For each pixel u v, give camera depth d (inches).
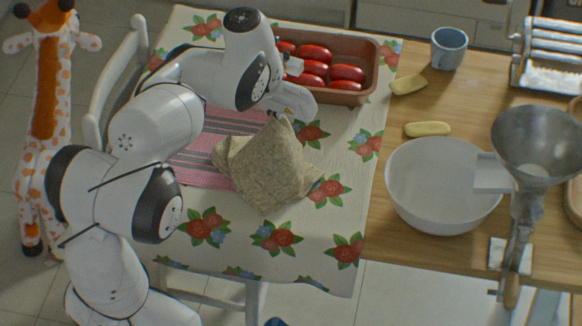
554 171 80.75
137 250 92.75
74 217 64.77
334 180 93.28
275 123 86.65
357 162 94.89
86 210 63.85
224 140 94.70
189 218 89.58
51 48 112.87
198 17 108.37
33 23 112.68
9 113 141.18
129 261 66.14
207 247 90.64
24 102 142.77
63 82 116.01
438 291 122.75
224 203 90.94
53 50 113.22
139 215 62.66
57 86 115.73
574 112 99.35
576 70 96.77
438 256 87.70
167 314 72.52
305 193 91.67
